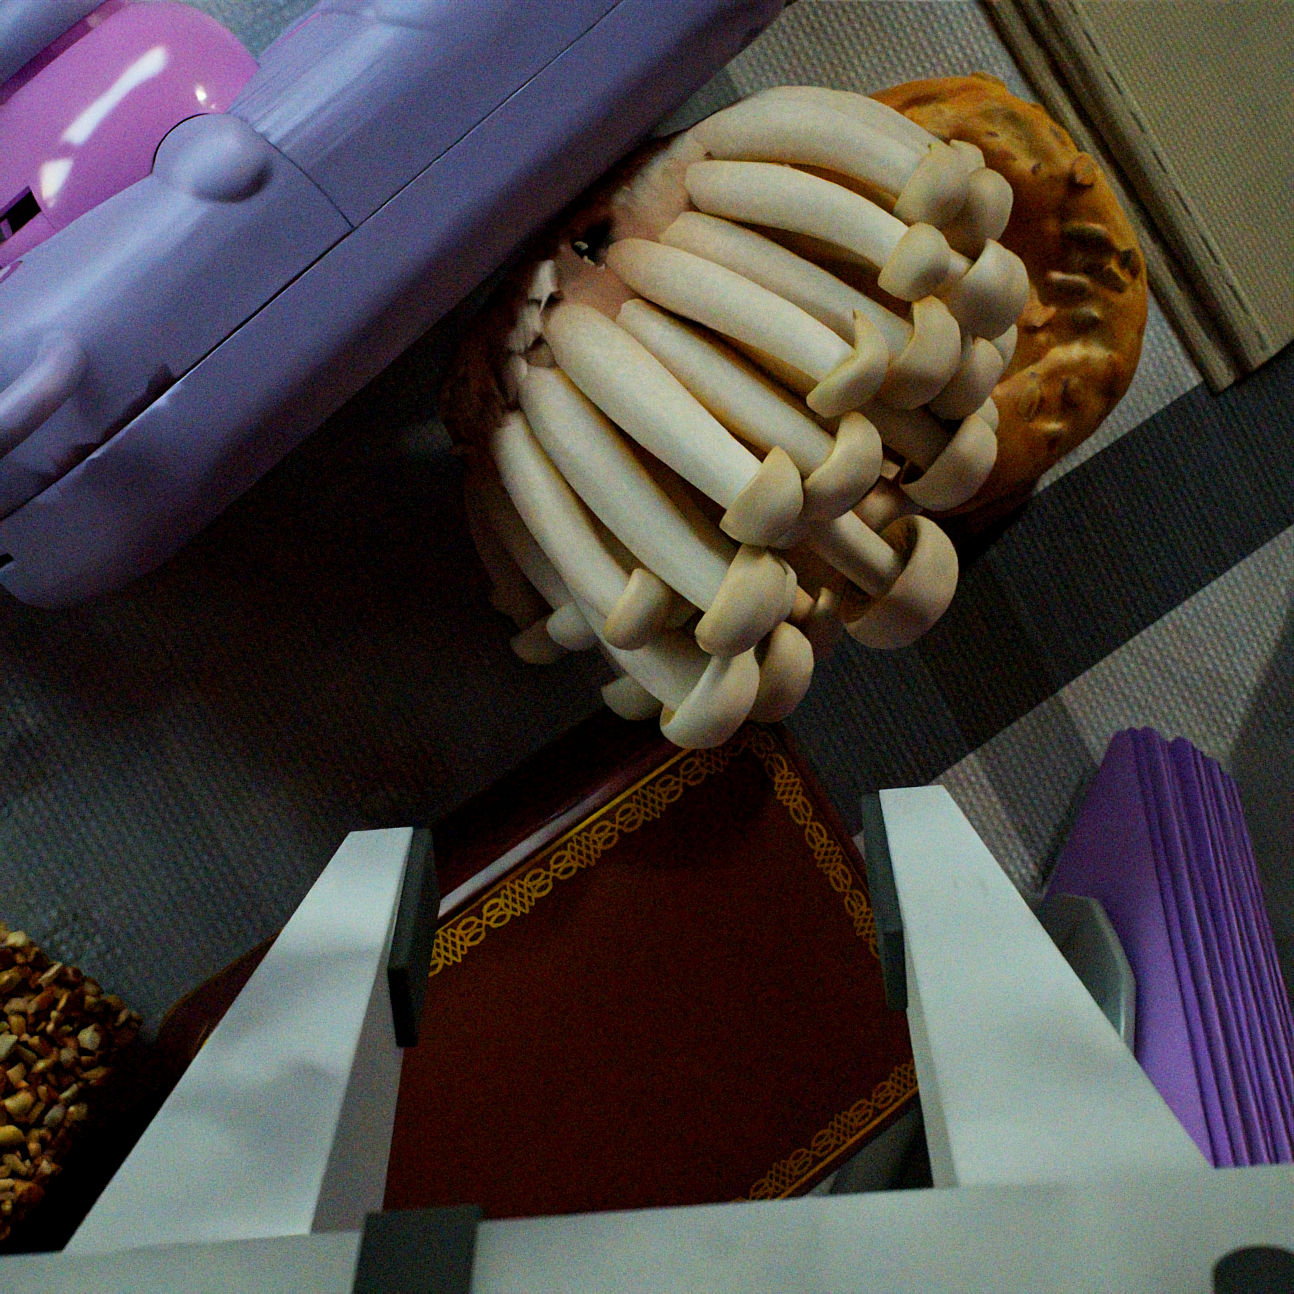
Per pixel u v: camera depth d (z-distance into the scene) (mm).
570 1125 507
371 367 474
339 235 467
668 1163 515
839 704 602
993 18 619
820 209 484
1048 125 593
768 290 488
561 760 556
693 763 522
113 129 465
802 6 602
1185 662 635
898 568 504
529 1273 174
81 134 466
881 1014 534
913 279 479
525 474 489
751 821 524
